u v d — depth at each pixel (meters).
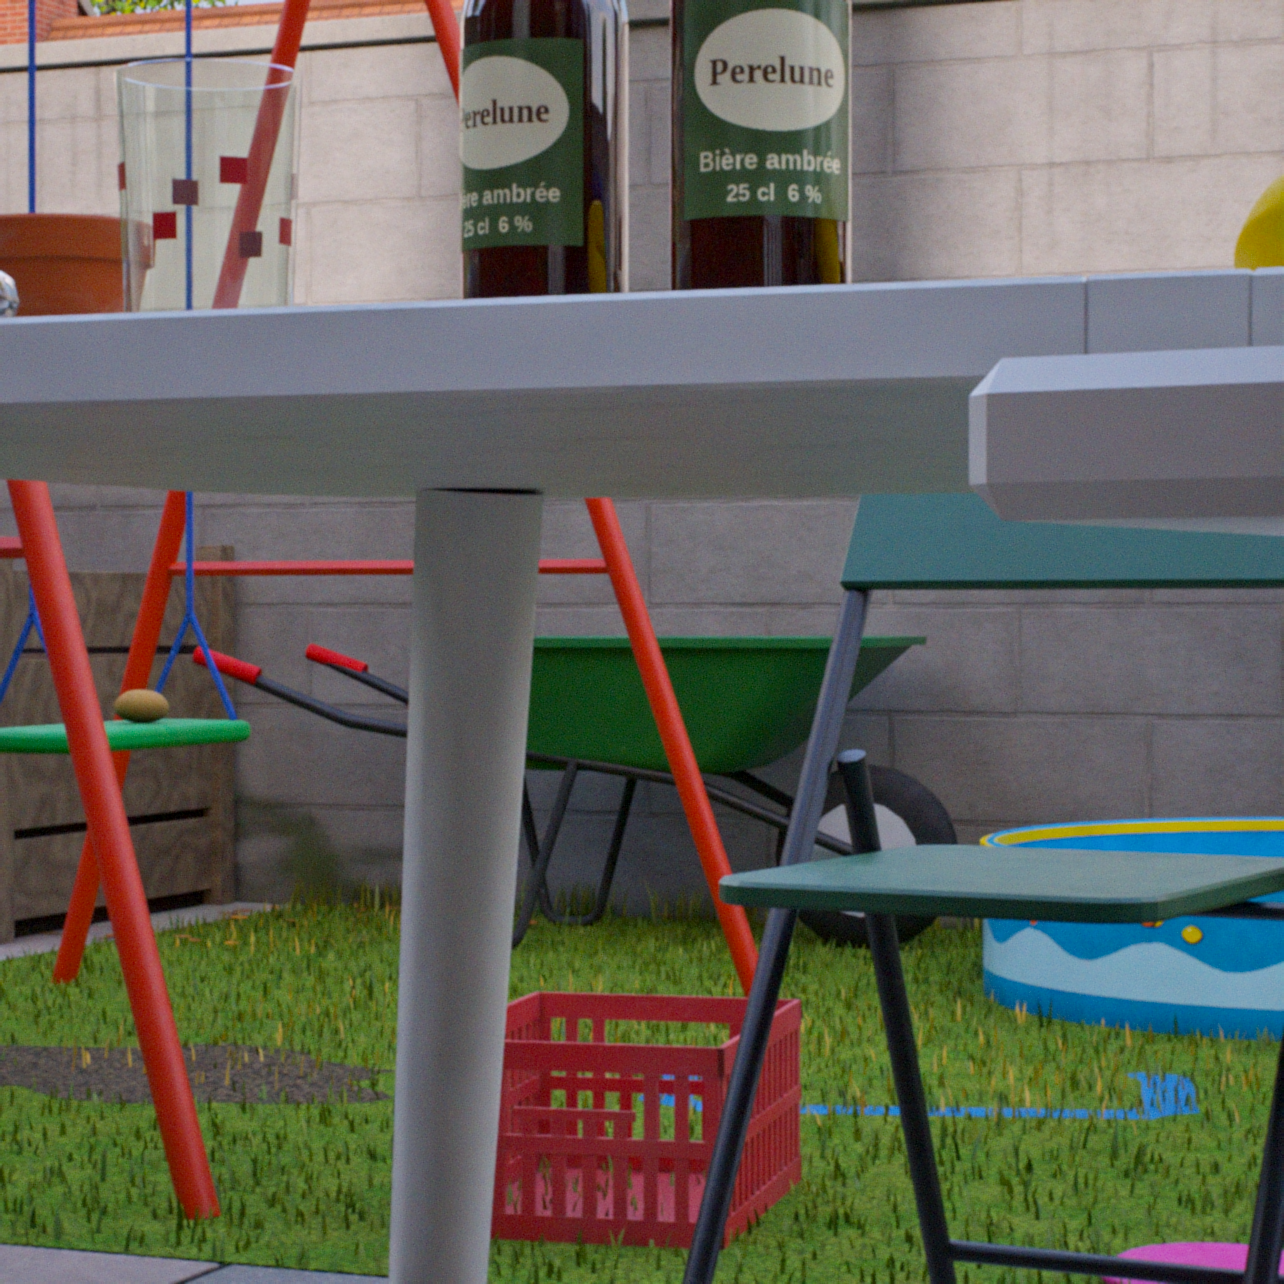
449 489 1.754
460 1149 1.776
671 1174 3.458
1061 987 4.828
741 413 1.076
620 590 4.876
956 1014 4.900
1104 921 1.910
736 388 0.957
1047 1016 4.806
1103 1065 4.277
